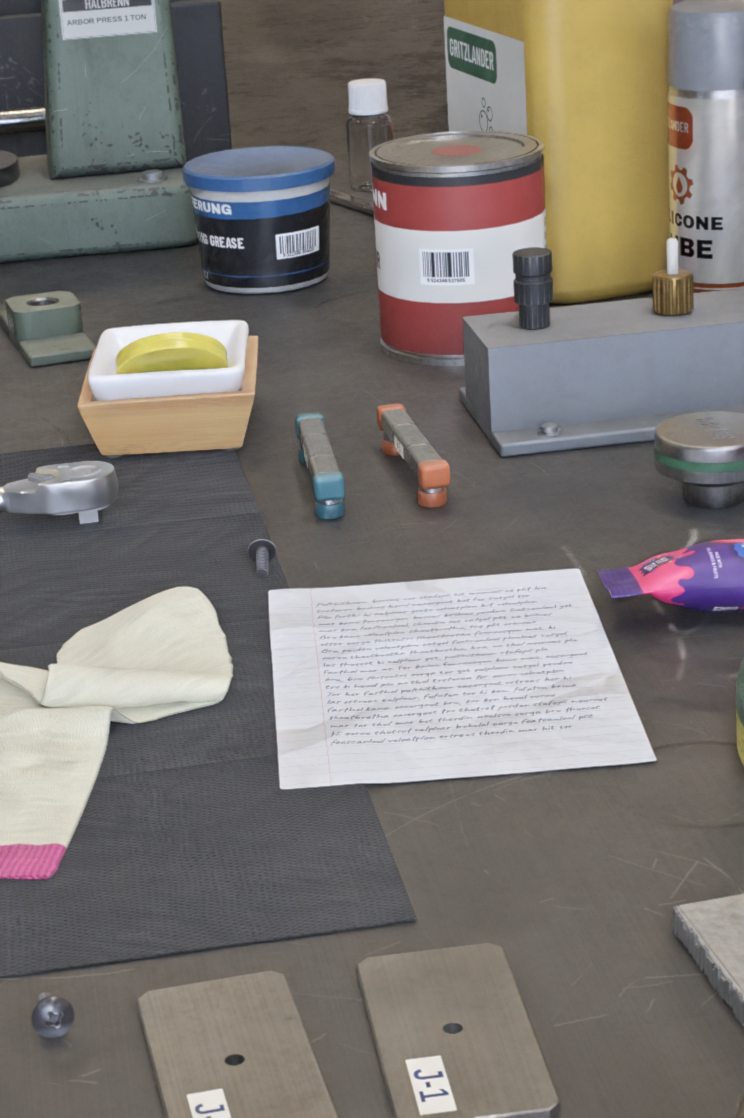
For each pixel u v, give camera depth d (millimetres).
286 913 835
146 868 871
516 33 1520
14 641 1081
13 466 1316
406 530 1190
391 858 868
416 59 7957
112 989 796
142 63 1772
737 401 1322
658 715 972
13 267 1756
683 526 1173
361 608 1095
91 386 1299
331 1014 774
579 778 923
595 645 1040
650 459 1270
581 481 1244
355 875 857
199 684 995
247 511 1226
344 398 1404
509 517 1199
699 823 883
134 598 1122
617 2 1504
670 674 1009
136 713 994
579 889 841
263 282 1632
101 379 1295
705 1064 735
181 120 1799
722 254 1484
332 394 1413
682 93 1462
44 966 810
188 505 1240
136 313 1613
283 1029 759
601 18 1504
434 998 771
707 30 1436
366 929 824
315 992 787
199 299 1638
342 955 808
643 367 1305
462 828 890
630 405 1311
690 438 1181
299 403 1400
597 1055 743
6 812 915
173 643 1051
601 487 1233
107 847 889
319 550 1171
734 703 978
